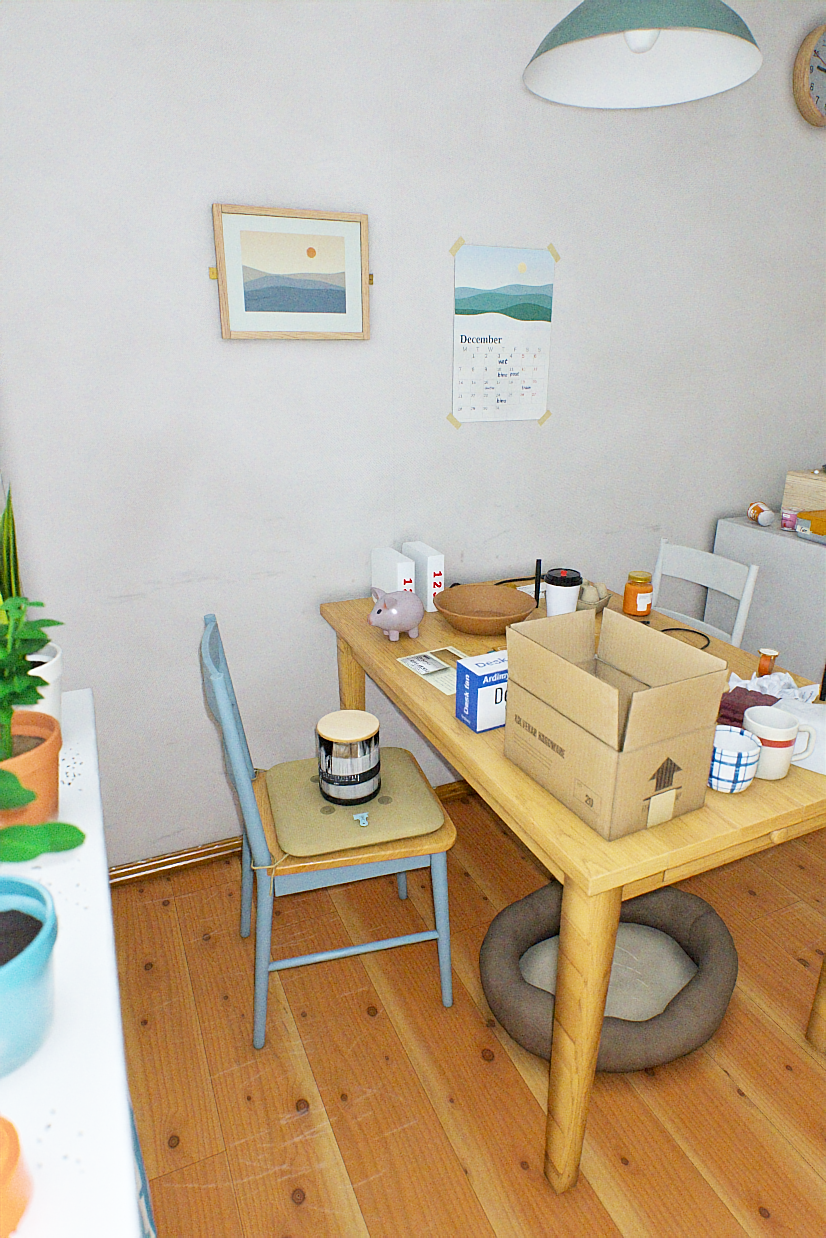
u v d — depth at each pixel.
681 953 1.738
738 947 1.810
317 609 2.009
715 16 1.047
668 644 1.128
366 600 2.013
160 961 1.763
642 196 2.020
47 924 0.521
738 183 2.135
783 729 1.143
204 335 1.677
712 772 1.136
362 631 1.794
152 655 1.861
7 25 1.361
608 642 1.248
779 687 1.416
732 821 1.077
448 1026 1.598
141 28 1.447
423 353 1.905
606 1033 1.445
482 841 2.205
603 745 1.006
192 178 1.568
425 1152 1.341
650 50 1.296
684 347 2.239
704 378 2.308
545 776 1.145
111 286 1.570
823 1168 1.308
